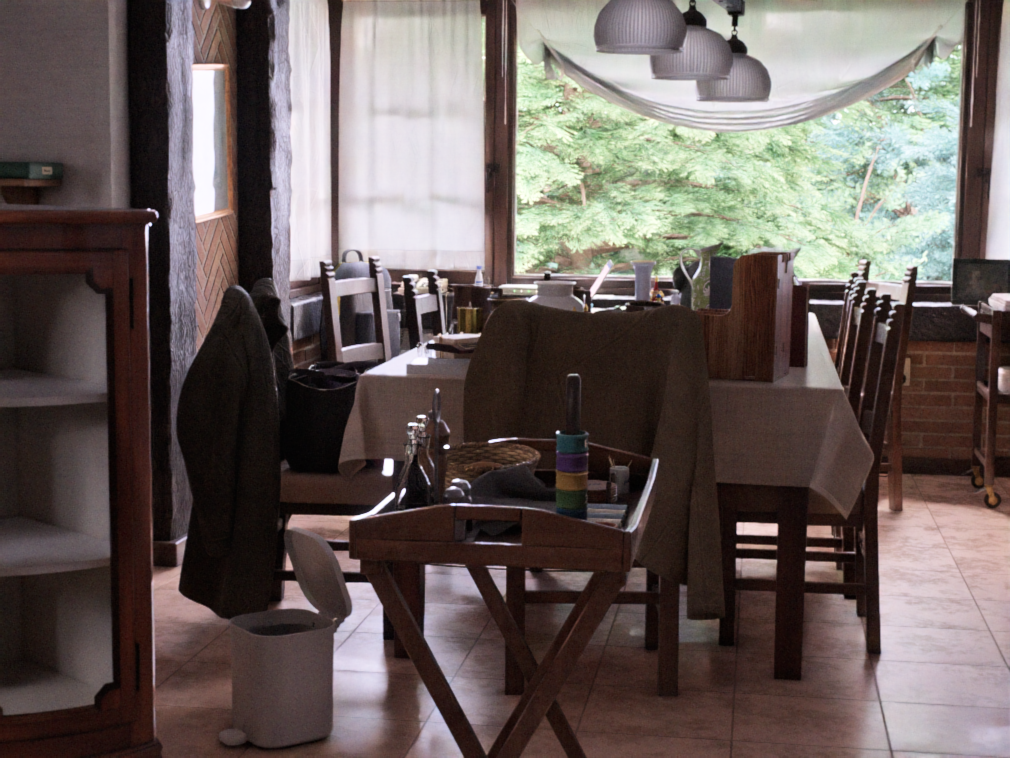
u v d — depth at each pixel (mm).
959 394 7114
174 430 5337
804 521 4136
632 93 7192
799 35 7096
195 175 5757
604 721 3861
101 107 5061
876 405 4360
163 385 5284
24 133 5109
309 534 3707
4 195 4920
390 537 2431
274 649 3610
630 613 4823
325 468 4496
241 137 6244
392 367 4370
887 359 4342
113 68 5073
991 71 7014
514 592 4037
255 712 3644
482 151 7336
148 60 5166
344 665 4282
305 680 3659
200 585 4541
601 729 3805
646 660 4354
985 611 4887
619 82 7223
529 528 2396
